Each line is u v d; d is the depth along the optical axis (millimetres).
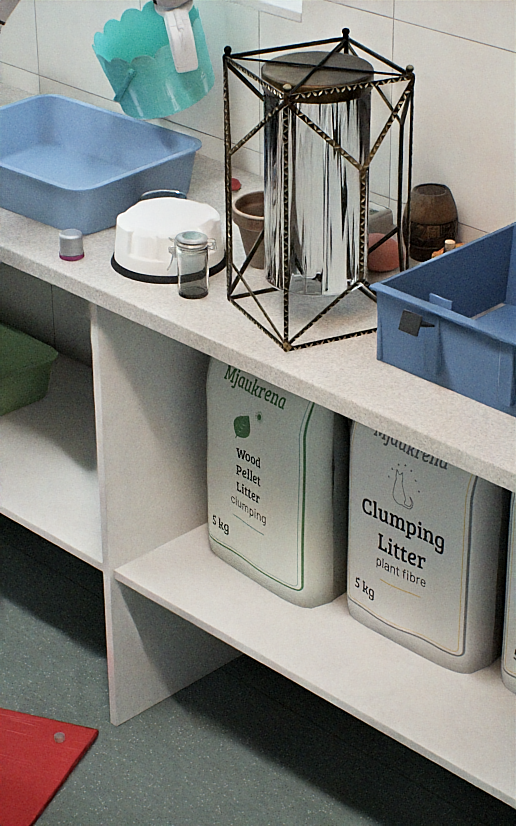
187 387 3390
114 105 3749
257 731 3535
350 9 3240
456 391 2789
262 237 3075
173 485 3446
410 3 3144
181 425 3410
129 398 3297
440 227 3145
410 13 3151
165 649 3574
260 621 3268
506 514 3048
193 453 3456
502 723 3025
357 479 3146
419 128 3219
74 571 3997
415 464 3039
